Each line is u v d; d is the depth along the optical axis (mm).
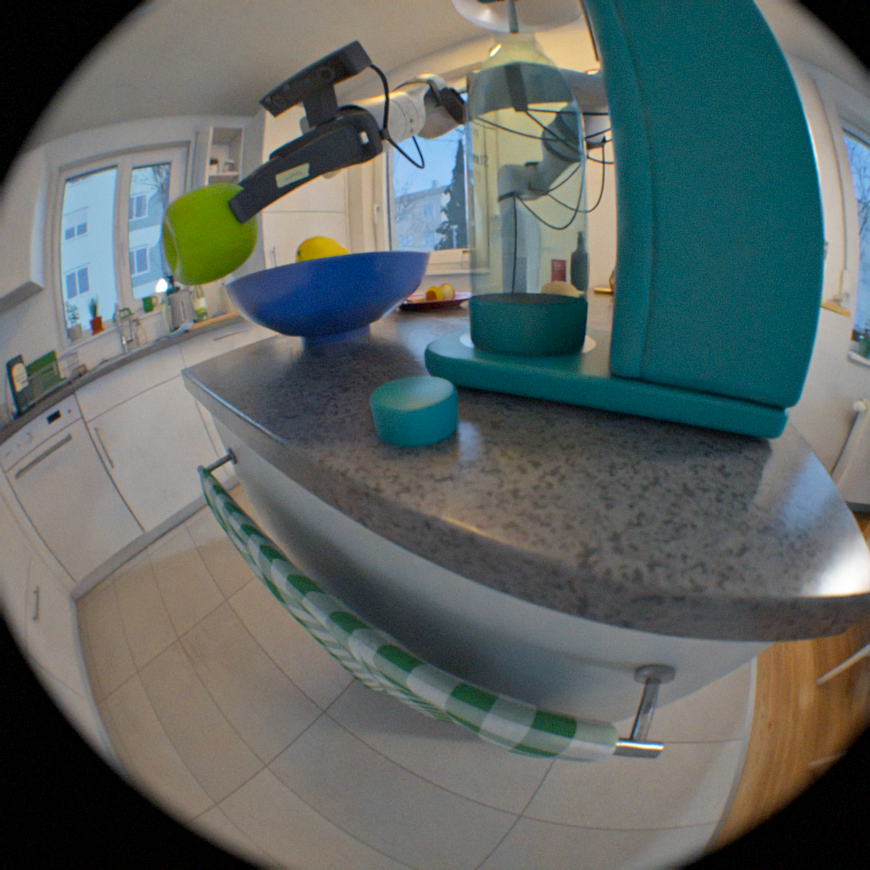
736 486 87
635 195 96
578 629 113
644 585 62
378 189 1522
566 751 70
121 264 768
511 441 131
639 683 114
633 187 95
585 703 163
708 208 83
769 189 62
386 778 284
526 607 123
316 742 343
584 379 143
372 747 370
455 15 579
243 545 240
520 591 85
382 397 134
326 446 130
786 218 63
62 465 365
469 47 819
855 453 574
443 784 284
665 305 111
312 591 161
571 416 150
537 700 204
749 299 89
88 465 505
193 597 659
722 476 94
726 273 91
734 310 95
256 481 290
